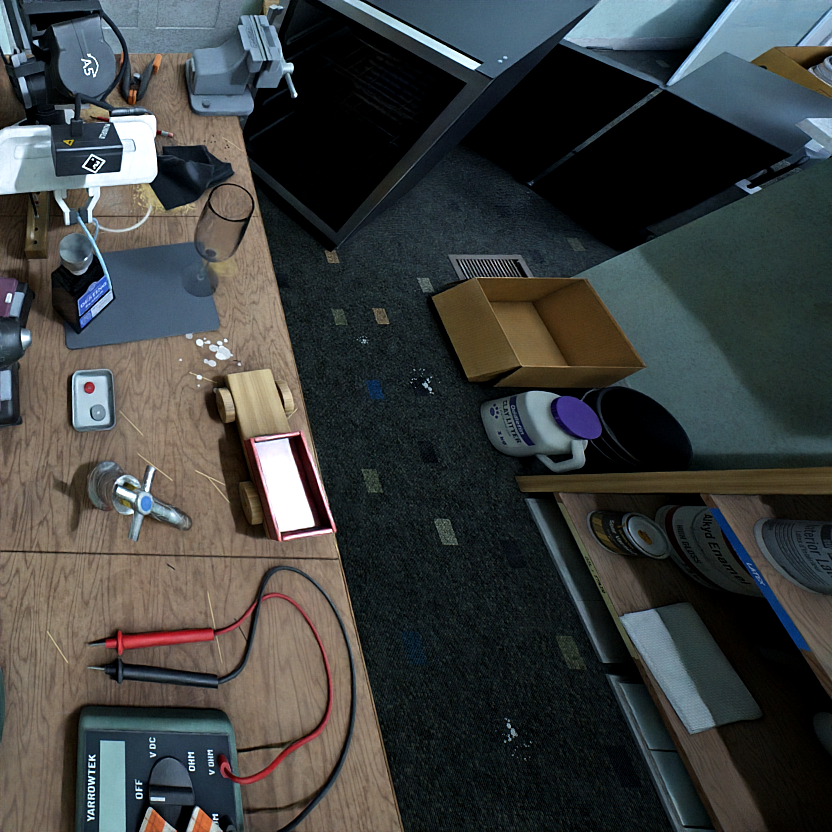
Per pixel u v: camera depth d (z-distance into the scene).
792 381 0.997
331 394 1.381
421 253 1.661
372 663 1.037
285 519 0.454
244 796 0.377
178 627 0.439
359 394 1.379
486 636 1.060
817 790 0.841
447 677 1.022
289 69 0.849
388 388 1.388
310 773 0.383
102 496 0.449
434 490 1.231
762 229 1.043
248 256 0.678
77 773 0.368
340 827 0.366
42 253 0.667
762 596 0.912
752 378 1.059
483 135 1.864
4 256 0.687
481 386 1.385
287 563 0.465
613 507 1.101
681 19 2.187
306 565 0.464
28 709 0.409
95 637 0.436
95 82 0.402
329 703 0.405
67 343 0.602
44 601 0.452
